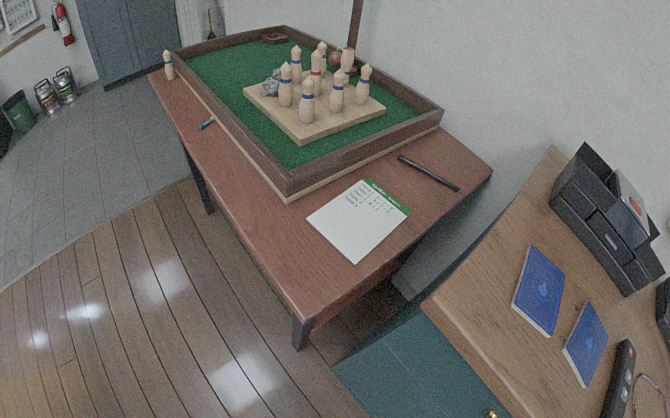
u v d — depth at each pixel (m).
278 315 1.071
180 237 1.242
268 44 0.818
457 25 0.441
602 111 0.271
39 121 1.867
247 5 1.030
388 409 0.588
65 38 1.618
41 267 1.050
